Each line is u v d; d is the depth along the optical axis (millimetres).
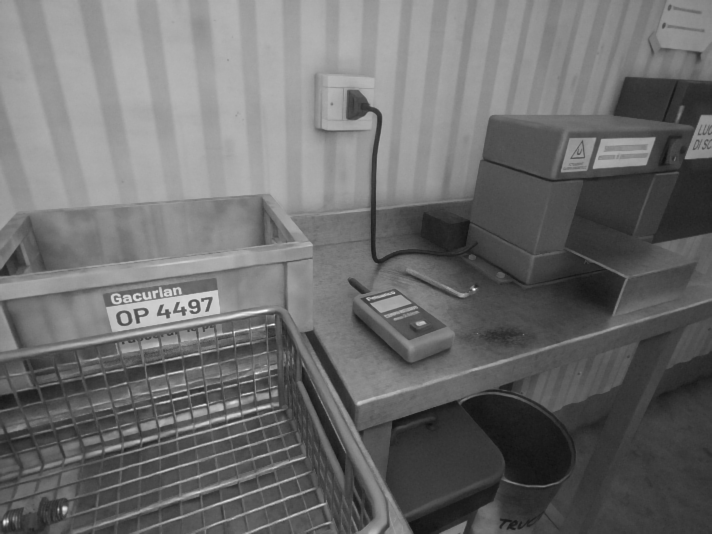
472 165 828
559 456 946
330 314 530
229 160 630
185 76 567
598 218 724
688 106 817
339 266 659
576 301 592
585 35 811
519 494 828
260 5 568
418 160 774
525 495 828
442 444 740
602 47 832
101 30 506
